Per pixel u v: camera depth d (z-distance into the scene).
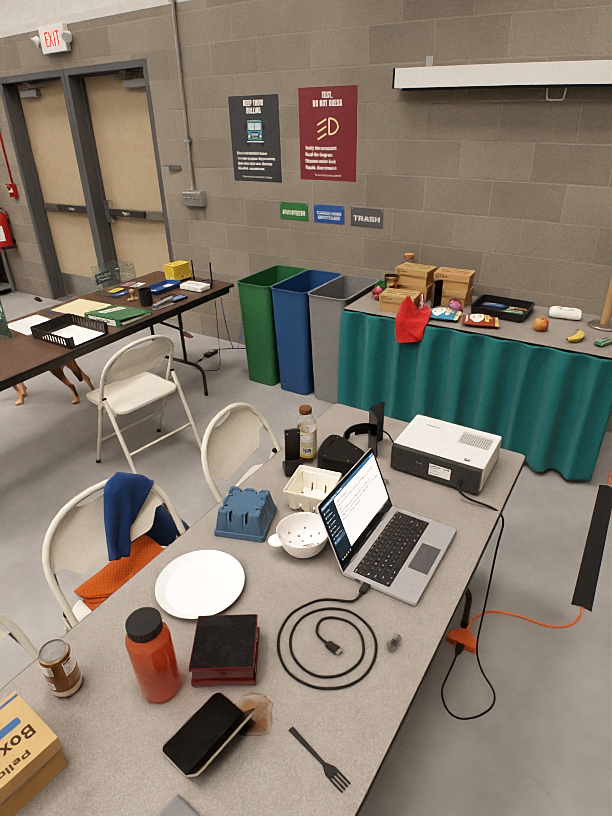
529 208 2.969
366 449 1.870
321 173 3.552
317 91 3.320
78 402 3.763
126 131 4.495
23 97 4.917
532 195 2.932
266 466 1.796
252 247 4.127
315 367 3.609
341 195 3.545
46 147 5.125
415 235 3.394
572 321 2.911
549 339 2.695
